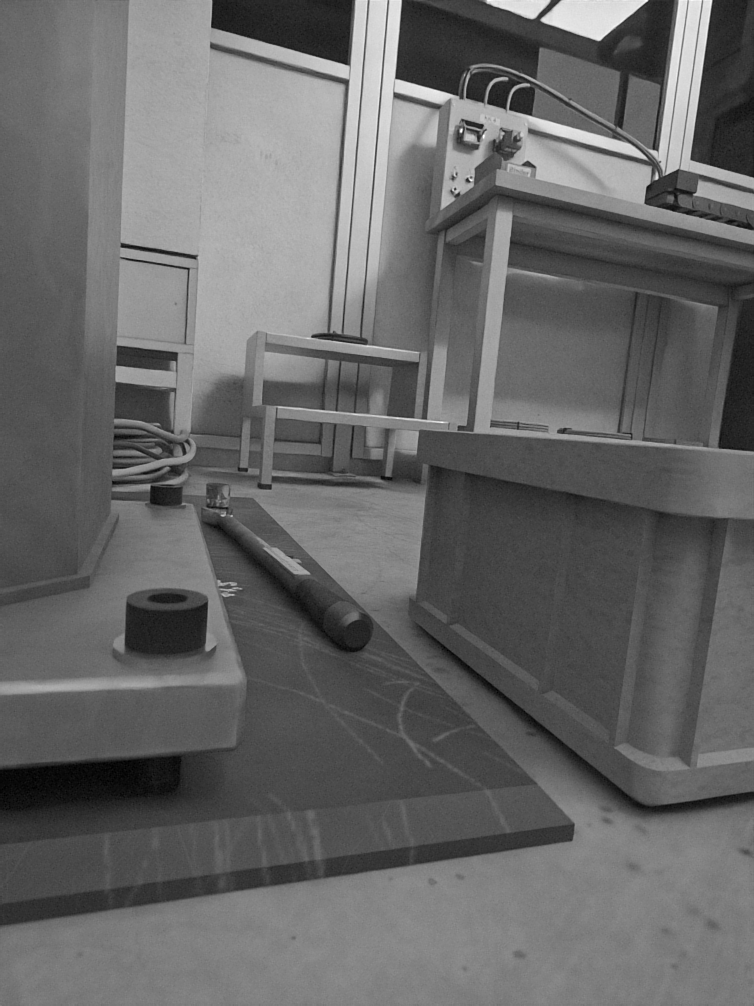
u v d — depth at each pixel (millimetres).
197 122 1538
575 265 2153
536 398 2357
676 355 2527
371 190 2043
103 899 209
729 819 295
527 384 2337
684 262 2123
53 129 273
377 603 608
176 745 219
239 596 520
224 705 223
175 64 1506
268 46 1888
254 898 221
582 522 340
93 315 330
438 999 188
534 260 2103
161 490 586
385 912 220
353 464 2215
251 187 1945
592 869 251
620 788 313
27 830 216
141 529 476
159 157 1523
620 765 296
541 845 263
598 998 193
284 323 2033
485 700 404
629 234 1813
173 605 231
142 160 1513
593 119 2156
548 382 2364
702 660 282
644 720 293
